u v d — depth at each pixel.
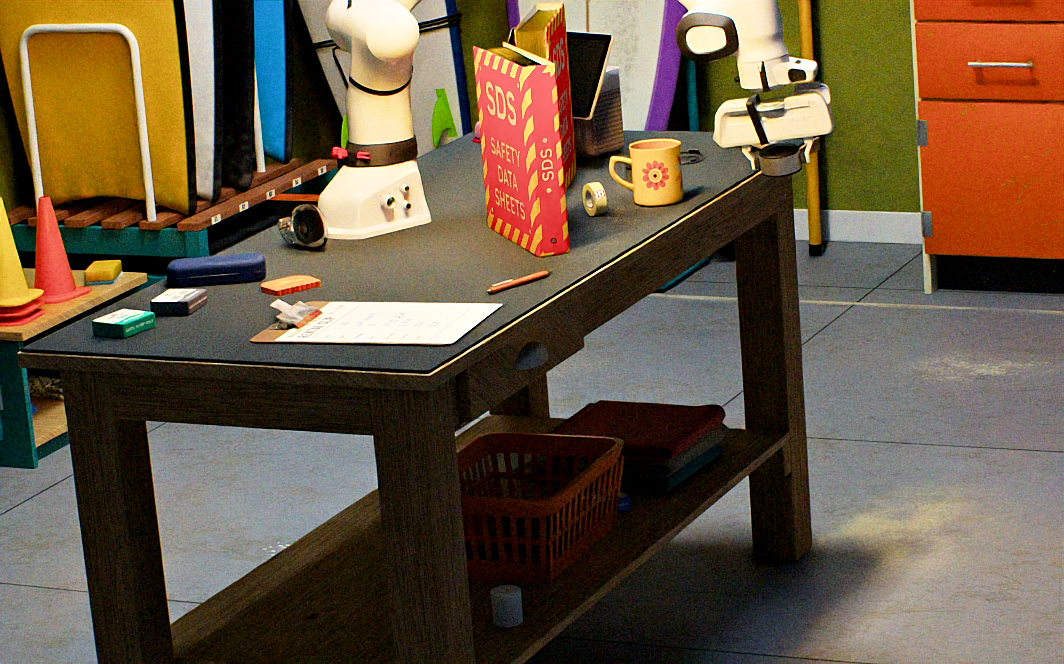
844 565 5.832
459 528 4.570
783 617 5.589
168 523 6.375
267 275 4.999
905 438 6.573
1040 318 7.417
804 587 5.733
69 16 7.191
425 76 8.252
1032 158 7.486
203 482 6.633
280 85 7.676
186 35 7.105
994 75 7.471
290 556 5.311
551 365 4.793
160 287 4.974
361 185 5.231
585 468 5.558
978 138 7.530
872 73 8.154
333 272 4.985
